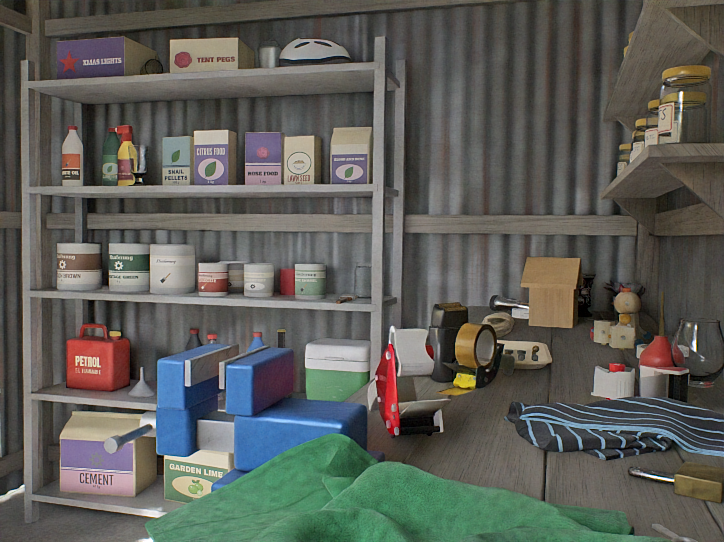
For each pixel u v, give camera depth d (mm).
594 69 2490
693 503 666
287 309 2846
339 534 533
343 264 2771
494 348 1191
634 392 1142
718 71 1614
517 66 2571
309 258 2811
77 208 3002
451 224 2611
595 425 864
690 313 1864
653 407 924
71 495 2740
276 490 642
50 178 3118
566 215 2499
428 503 596
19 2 3029
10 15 2916
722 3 1159
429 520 585
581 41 2510
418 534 574
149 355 3042
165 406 696
